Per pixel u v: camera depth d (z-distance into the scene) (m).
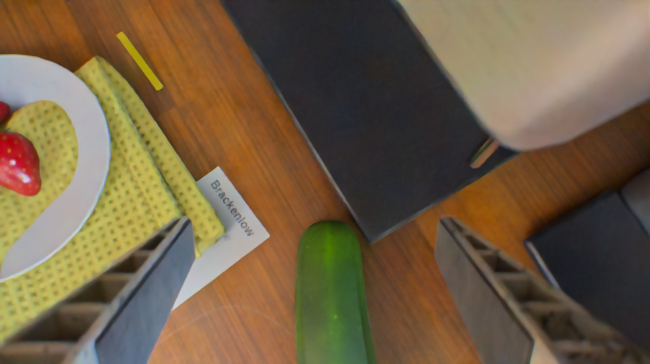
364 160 0.273
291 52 0.289
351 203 0.266
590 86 0.062
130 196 0.262
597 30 0.055
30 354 0.070
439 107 0.283
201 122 0.292
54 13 0.309
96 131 0.263
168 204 0.258
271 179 0.284
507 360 0.082
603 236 0.266
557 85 0.066
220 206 0.279
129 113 0.277
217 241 0.271
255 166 0.286
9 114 0.277
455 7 0.078
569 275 0.260
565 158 0.295
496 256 0.105
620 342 0.072
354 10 0.299
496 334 0.087
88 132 0.264
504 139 0.088
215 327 0.261
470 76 0.084
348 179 0.270
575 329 0.081
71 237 0.244
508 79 0.075
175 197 0.265
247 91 0.299
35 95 0.274
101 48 0.303
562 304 0.083
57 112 0.270
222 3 0.298
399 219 0.265
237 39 0.308
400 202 0.267
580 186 0.290
